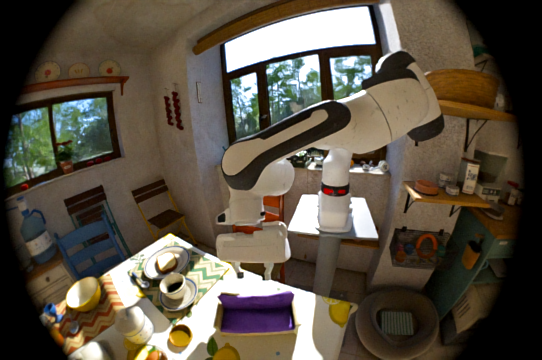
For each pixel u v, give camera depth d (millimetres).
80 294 306
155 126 1661
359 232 530
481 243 393
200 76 1323
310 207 757
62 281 567
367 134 233
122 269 509
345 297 1022
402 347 473
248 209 377
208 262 584
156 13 769
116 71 1099
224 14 862
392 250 763
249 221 381
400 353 452
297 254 1521
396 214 776
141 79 1389
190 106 1292
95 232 665
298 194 1318
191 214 1790
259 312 342
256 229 1013
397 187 774
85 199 1040
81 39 591
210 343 293
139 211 1581
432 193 504
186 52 1129
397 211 769
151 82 1484
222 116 1659
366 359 553
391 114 208
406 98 190
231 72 1495
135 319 264
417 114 195
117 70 1103
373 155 1138
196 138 1402
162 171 1830
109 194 1268
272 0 752
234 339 308
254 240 372
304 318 352
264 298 346
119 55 1081
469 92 257
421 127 249
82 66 783
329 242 687
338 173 583
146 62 1379
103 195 1177
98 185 1159
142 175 1600
